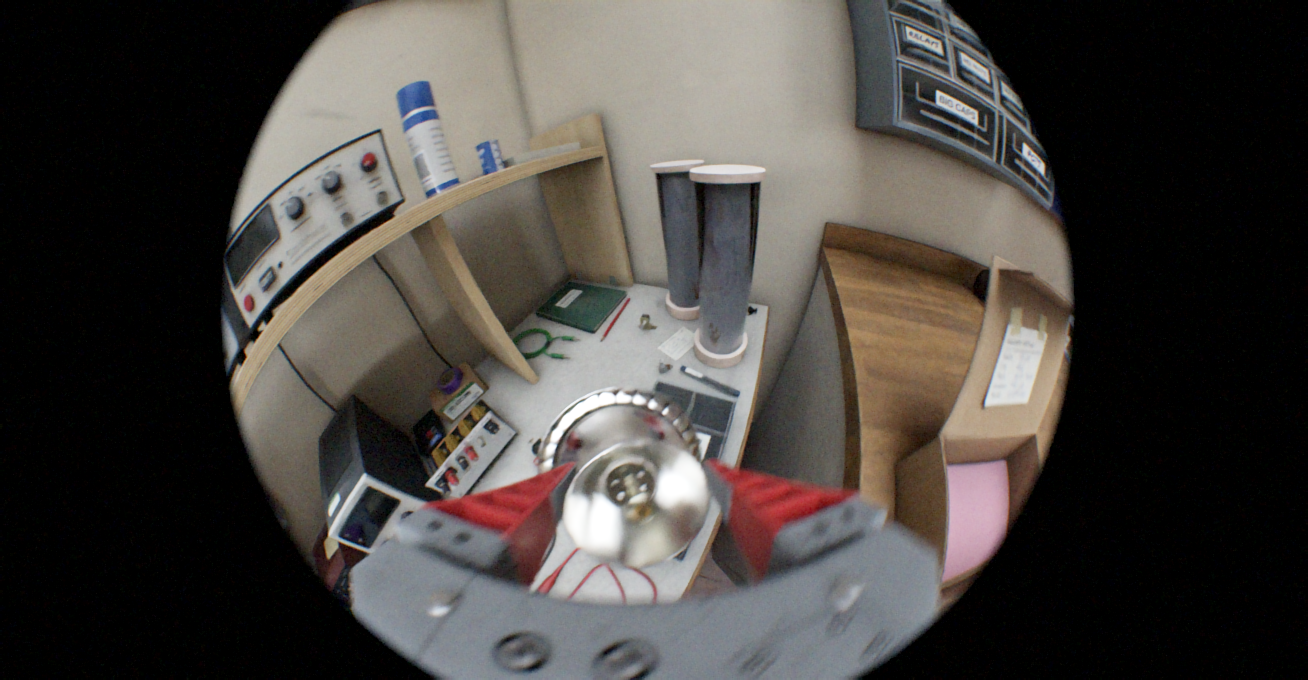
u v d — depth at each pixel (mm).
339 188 92
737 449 278
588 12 248
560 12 254
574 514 85
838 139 254
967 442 51
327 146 109
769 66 232
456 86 282
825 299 326
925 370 142
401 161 256
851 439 139
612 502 109
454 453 224
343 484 89
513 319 595
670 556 80
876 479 97
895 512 71
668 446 99
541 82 390
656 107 357
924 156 178
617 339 486
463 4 162
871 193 273
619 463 119
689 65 282
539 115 454
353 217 115
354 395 209
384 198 136
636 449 113
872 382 157
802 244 398
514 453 306
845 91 199
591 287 641
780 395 528
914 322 190
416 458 263
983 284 160
